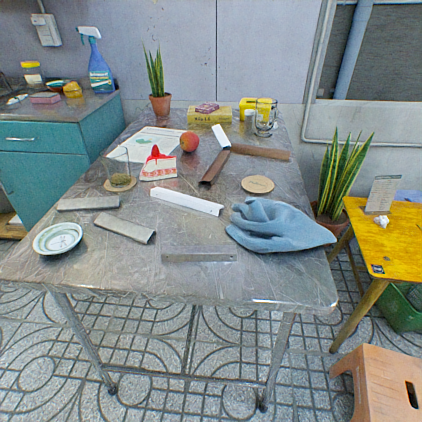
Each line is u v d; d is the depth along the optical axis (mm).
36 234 605
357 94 2107
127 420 938
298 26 1163
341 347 1131
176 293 481
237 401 981
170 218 646
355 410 790
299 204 687
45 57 1360
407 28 1824
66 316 677
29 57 1368
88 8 1210
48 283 500
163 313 1263
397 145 1415
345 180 1340
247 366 1076
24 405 977
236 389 1011
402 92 2062
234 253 532
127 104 1462
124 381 1035
